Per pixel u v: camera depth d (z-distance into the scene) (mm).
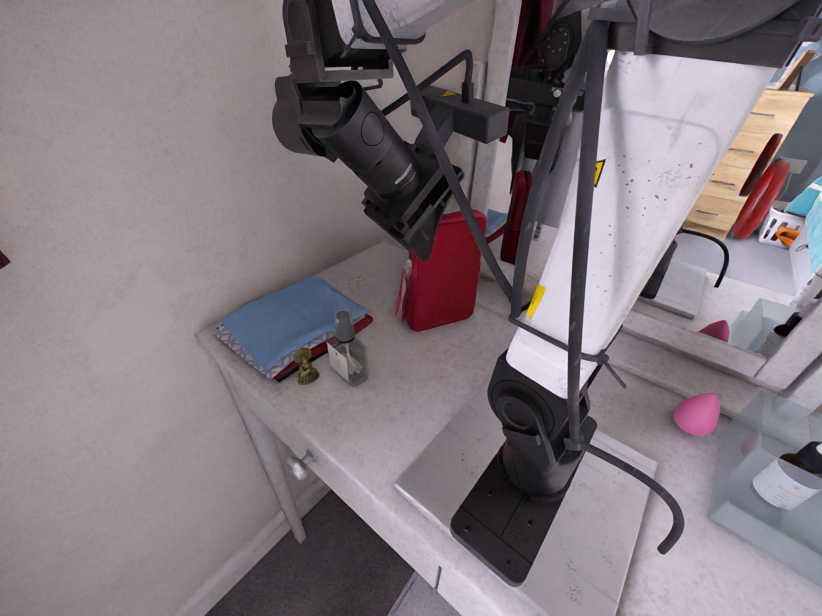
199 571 797
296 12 255
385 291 632
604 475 357
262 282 624
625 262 190
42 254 388
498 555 290
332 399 438
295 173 589
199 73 433
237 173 516
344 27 239
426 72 573
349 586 905
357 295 620
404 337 534
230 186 516
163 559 699
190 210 487
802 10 113
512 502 324
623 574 290
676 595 288
